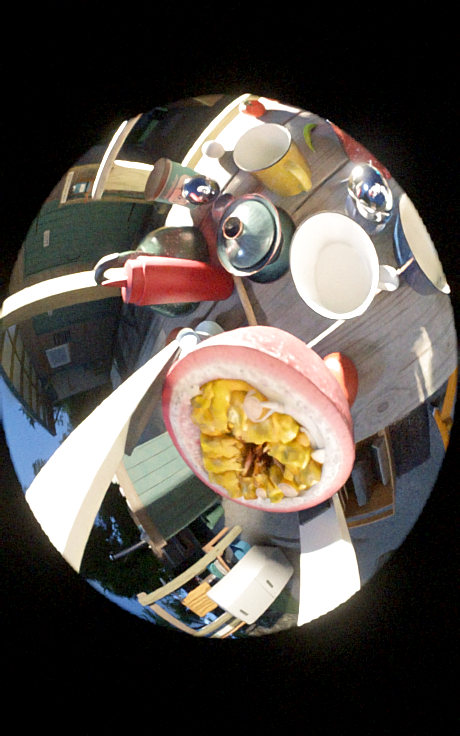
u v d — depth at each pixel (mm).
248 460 55
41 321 1829
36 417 2181
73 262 1675
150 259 187
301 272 168
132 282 172
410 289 115
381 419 170
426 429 450
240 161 158
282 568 1216
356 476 649
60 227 1080
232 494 56
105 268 220
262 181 168
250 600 869
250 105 113
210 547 1630
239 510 1676
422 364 118
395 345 146
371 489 684
